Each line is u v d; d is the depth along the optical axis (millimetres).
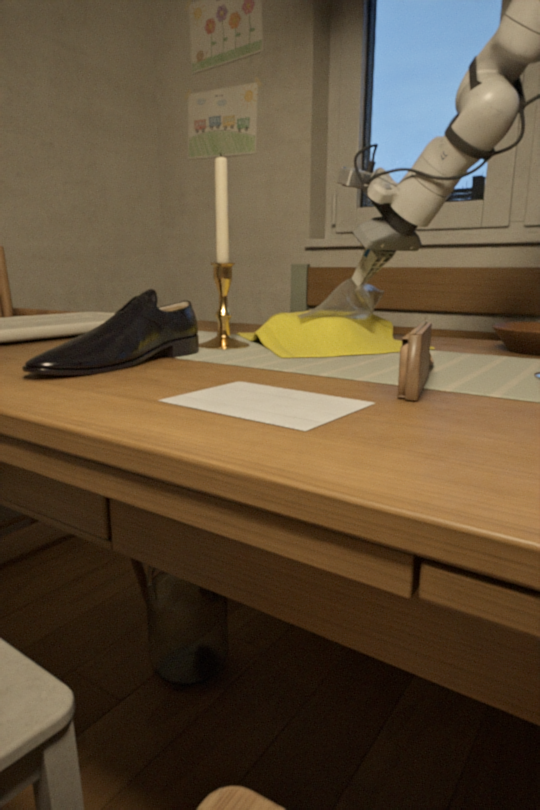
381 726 1106
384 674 1249
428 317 1608
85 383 647
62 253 1780
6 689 578
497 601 290
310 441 432
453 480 353
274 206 1822
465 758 1034
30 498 628
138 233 2026
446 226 1609
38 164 1673
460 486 343
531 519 298
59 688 579
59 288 1789
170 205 2067
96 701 1166
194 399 566
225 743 1064
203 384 645
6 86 1563
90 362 695
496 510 309
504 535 281
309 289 1778
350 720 1120
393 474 363
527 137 1470
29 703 559
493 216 1534
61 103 1708
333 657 1303
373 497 326
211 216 1972
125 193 1954
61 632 1388
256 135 1806
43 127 1670
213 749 1051
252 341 1030
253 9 1728
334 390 616
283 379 677
